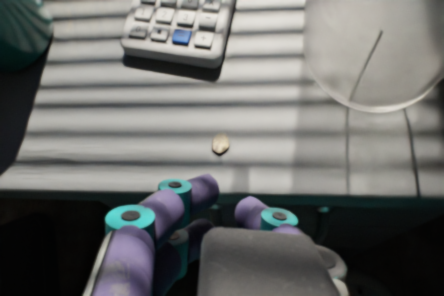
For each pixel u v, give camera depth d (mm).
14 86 297
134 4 297
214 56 271
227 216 403
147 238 89
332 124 253
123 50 298
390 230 429
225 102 269
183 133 263
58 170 263
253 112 263
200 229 136
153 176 253
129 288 68
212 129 262
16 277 518
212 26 277
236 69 279
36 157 269
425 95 253
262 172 245
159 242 100
